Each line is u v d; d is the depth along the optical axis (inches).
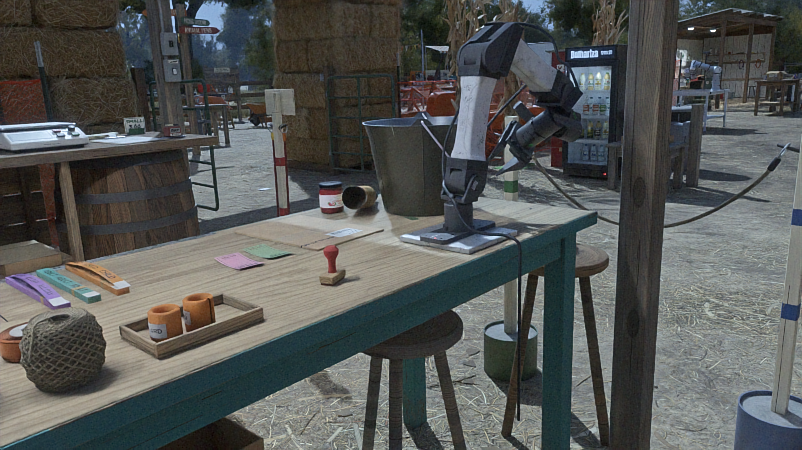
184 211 110.74
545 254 59.15
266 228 58.98
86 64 207.08
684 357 98.89
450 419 64.13
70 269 47.76
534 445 76.92
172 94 125.25
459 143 51.97
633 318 65.18
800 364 95.40
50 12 197.00
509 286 92.83
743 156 313.69
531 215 61.27
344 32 288.49
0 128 93.46
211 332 34.09
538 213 62.04
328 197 64.86
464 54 51.53
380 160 62.59
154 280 45.03
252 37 1672.29
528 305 75.67
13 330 33.07
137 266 48.69
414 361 79.27
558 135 58.70
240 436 54.81
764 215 189.87
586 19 1756.96
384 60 307.80
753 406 72.36
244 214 218.31
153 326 32.48
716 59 858.37
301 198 244.35
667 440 77.07
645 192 61.70
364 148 307.50
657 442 76.72
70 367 28.51
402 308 44.50
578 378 93.27
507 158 88.66
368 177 290.54
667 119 61.19
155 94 685.23
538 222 58.31
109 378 30.12
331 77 283.13
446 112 326.43
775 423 68.90
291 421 84.29
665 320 113.60
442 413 84.91
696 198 217.88
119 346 33.78
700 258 149.59
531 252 57.13
